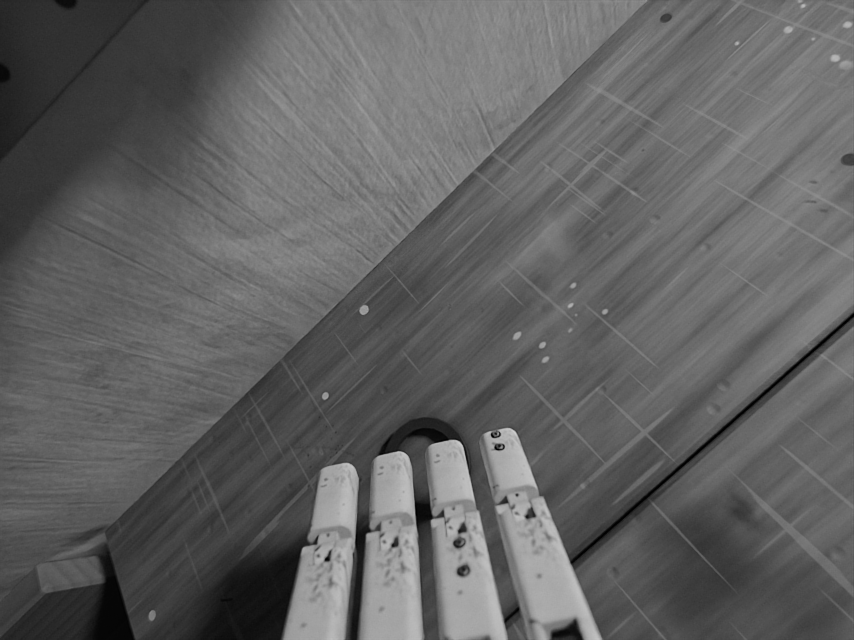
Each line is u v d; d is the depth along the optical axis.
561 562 0.121
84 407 0.237
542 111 0.249
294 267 0.256
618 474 0.184
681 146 0.214
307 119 0.204
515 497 0.147
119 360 0.230
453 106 0.246
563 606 0.110
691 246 0.199
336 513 0.153
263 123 0.193
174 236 0.203
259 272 0.244
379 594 0.123
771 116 0.203
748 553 0.161
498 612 0.113
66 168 0.163
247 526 0.240
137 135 0.169
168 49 0.158
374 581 0.127
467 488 0.153
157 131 0.172
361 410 0.235
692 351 0.187
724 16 0.226
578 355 0.203
